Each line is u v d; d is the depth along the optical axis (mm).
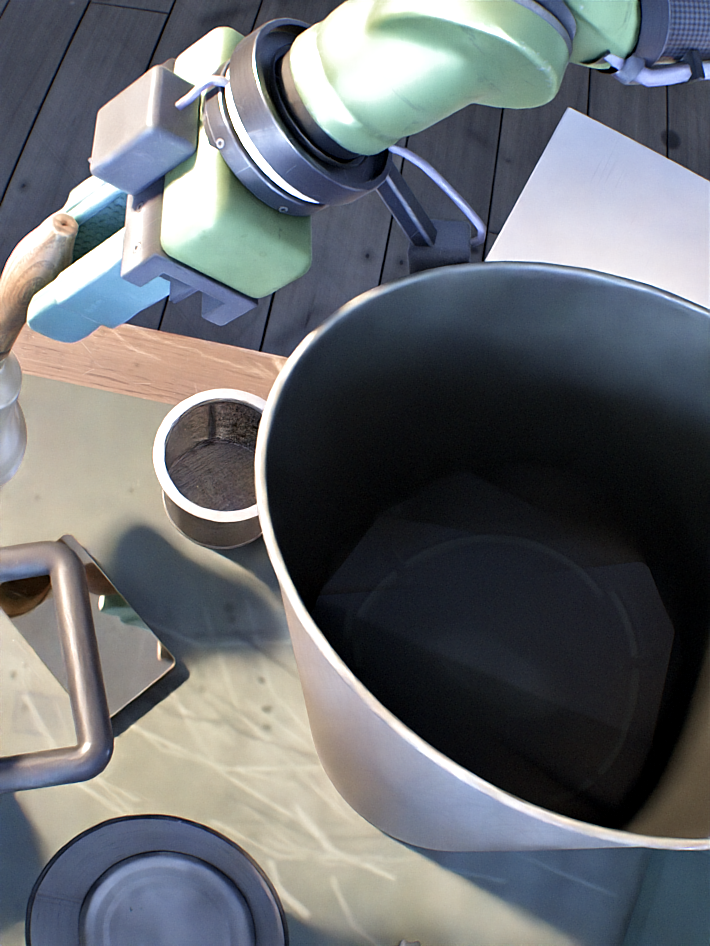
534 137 1788
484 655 582
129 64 1736
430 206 1705
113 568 664
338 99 358
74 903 550
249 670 654
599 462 542
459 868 627
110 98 1705
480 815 409
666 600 580
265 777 632
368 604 581
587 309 443
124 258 398
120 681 630
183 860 604
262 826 621
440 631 581
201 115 391
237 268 394
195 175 381
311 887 612
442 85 345
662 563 571
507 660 582
